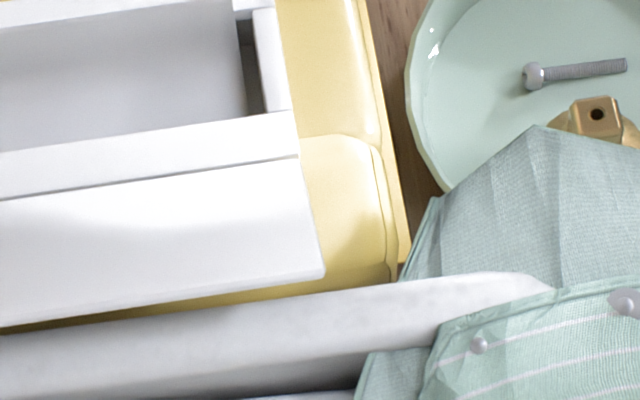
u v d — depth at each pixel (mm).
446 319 379
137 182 406
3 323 362
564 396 363
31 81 439
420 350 382
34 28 416
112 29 423
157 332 379
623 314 372
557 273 382
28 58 431
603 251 380
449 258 388
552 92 478
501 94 478
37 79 438
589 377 364
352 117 420
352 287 411
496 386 370
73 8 426
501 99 477
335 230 407
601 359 367
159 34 430
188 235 382
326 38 428
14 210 401
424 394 372
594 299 375
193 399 396
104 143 412
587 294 376
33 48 426
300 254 370
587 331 371
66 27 418
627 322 371
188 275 367
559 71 475
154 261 374
